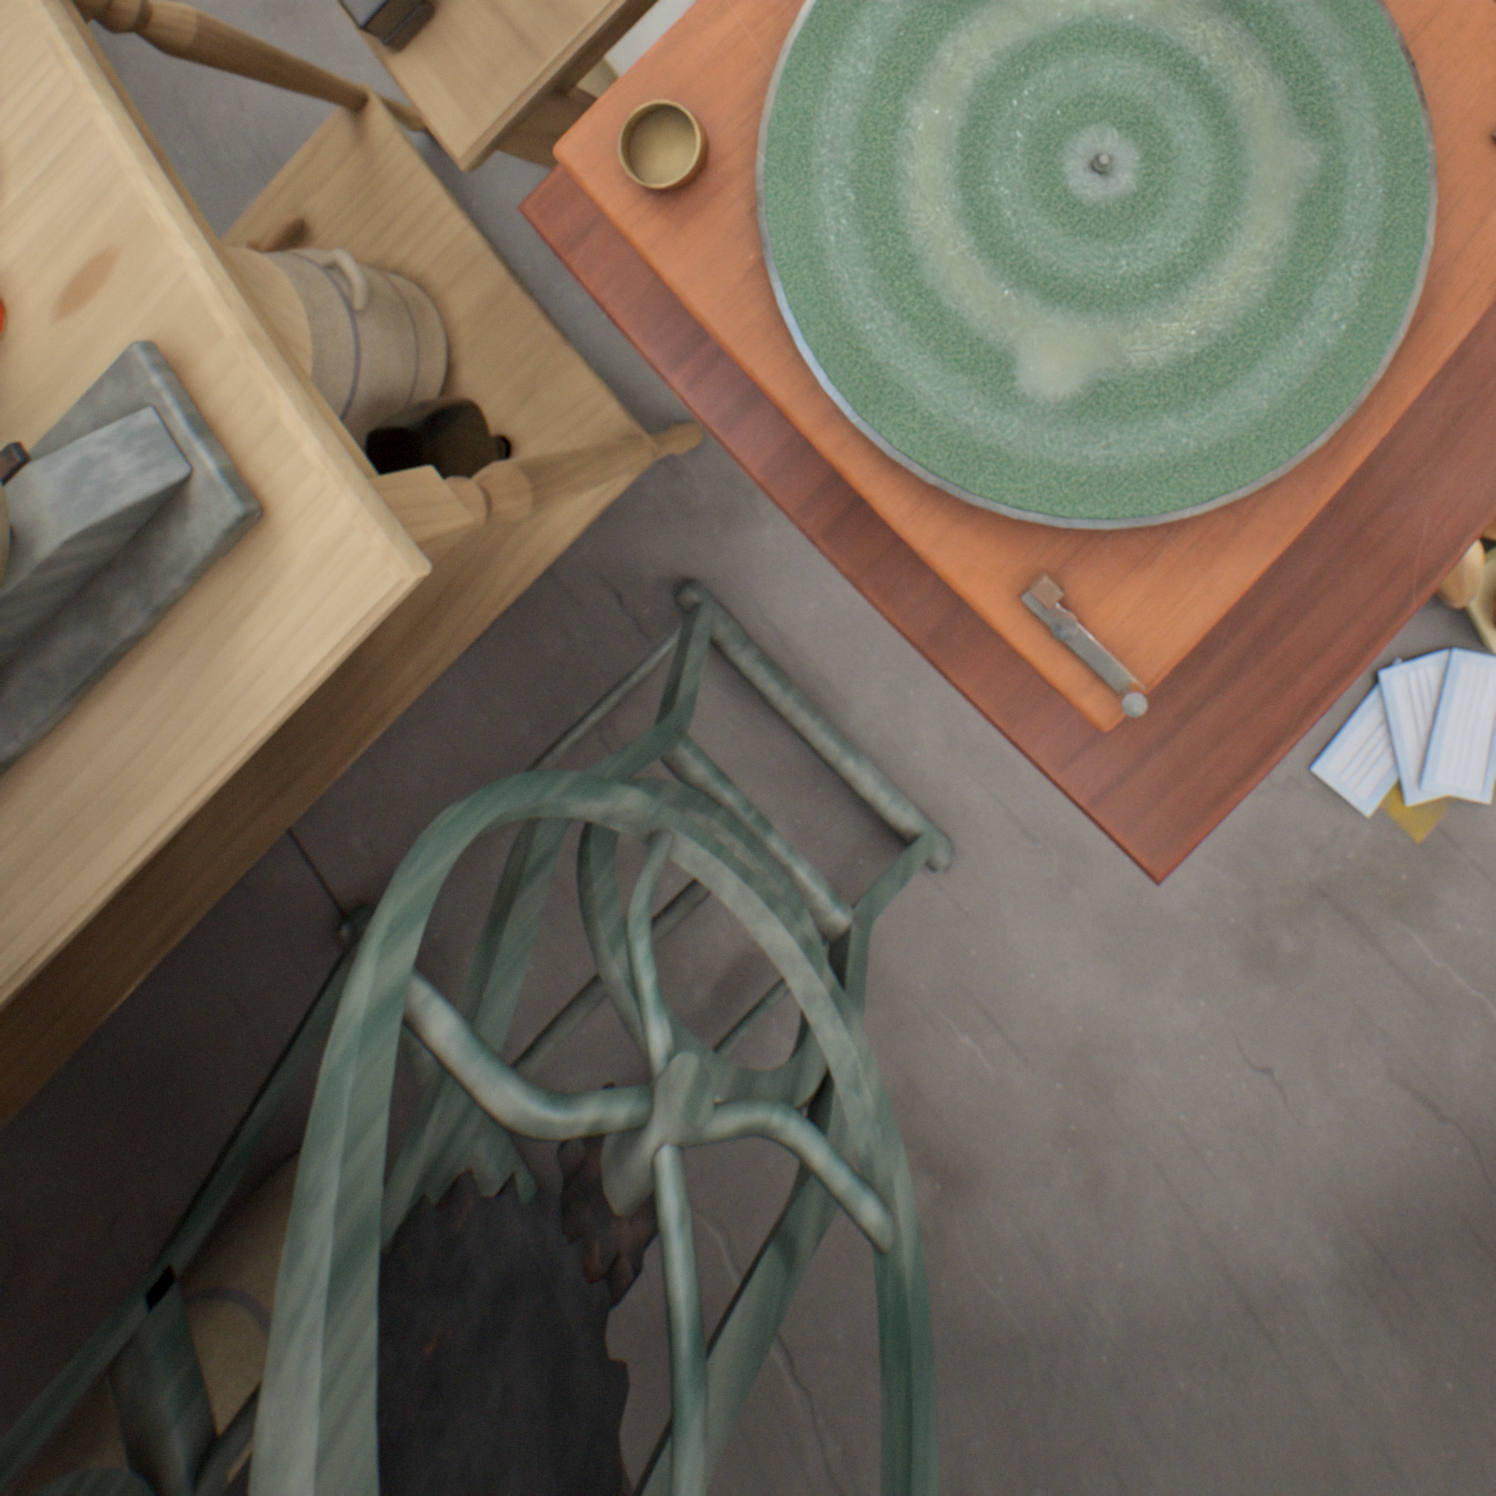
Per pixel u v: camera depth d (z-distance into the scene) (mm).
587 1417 418
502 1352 409
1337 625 561
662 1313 1053
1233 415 403
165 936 1010
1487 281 425
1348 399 400
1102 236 425
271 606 503
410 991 435
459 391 1123
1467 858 1076
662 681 1214
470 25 721
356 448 639
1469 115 442
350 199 1188
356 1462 333
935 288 426
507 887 614
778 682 1168
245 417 529
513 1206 441
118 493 465
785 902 817
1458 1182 1012
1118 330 416
